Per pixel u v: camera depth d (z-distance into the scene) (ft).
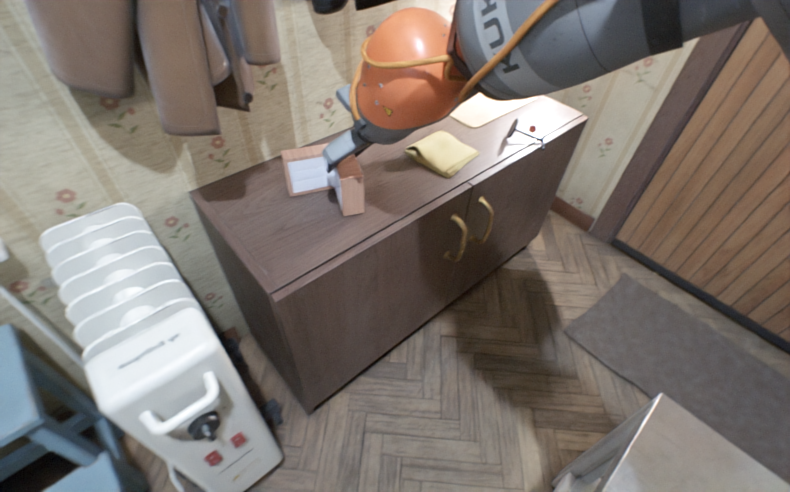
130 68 1.700
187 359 1.627
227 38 1.821
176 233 2.791
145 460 3.169
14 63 1.761
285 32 2.482
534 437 3.404
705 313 4.355
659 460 1.826
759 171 3.539
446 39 1.443
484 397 3.625
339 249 2.362
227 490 2.562
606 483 1.759
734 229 3.898
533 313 4.267
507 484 3.154
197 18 1.612
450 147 3.080
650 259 4.694
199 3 1.670
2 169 1.947
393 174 2.877
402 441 3.340
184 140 2.454
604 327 4.151
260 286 2.208
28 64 1.793
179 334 1.689
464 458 3.271
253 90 2.320
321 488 3.086
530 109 3.613
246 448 2.397
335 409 3.499
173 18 1.586
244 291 2.828
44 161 2.041
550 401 3.622
